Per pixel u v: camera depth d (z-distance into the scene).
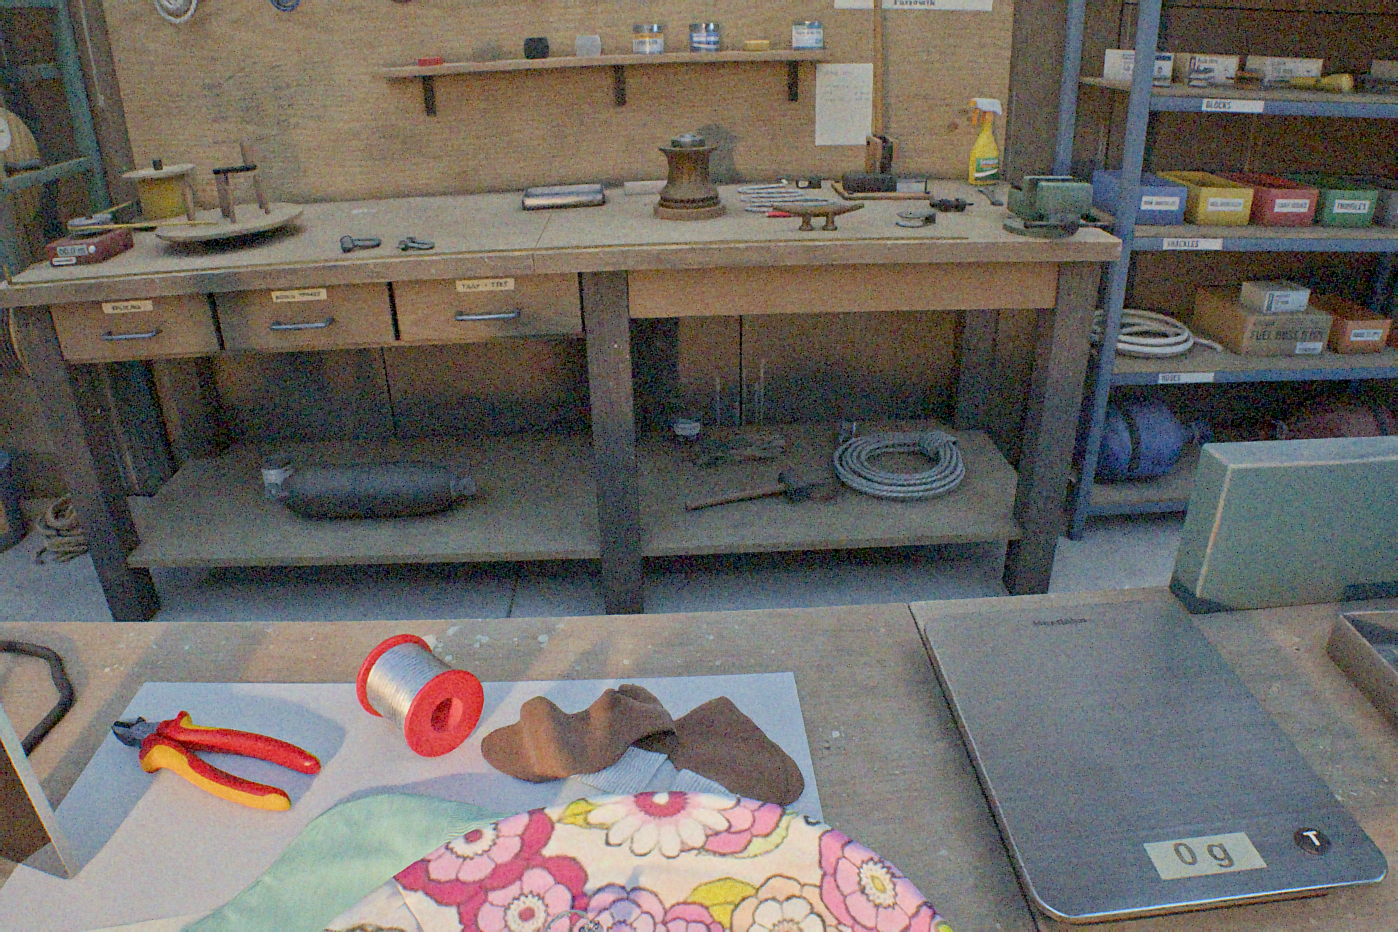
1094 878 0.437
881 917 0.349
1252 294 2.327
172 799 0.539
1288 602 0.677
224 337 1.904
